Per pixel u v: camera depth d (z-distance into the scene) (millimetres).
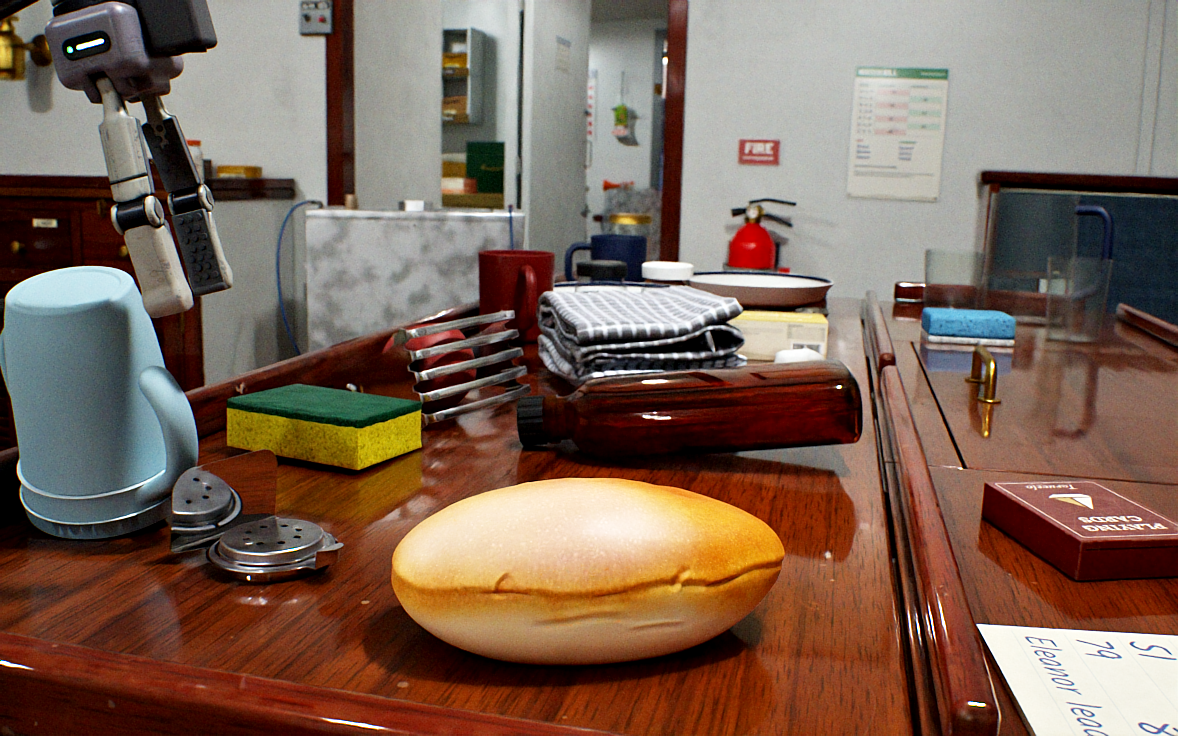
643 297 925
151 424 475
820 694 349
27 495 473
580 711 334
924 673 365
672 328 809
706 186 2493
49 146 2905
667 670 364
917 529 461
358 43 2909
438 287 2121
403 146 3261
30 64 2876
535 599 349
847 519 534
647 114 7345
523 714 331
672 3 2432
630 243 1400
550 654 356
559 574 350
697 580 362
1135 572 458
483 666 363
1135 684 351
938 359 1040
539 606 349
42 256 2443
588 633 352
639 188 7448
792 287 1360
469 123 5142
